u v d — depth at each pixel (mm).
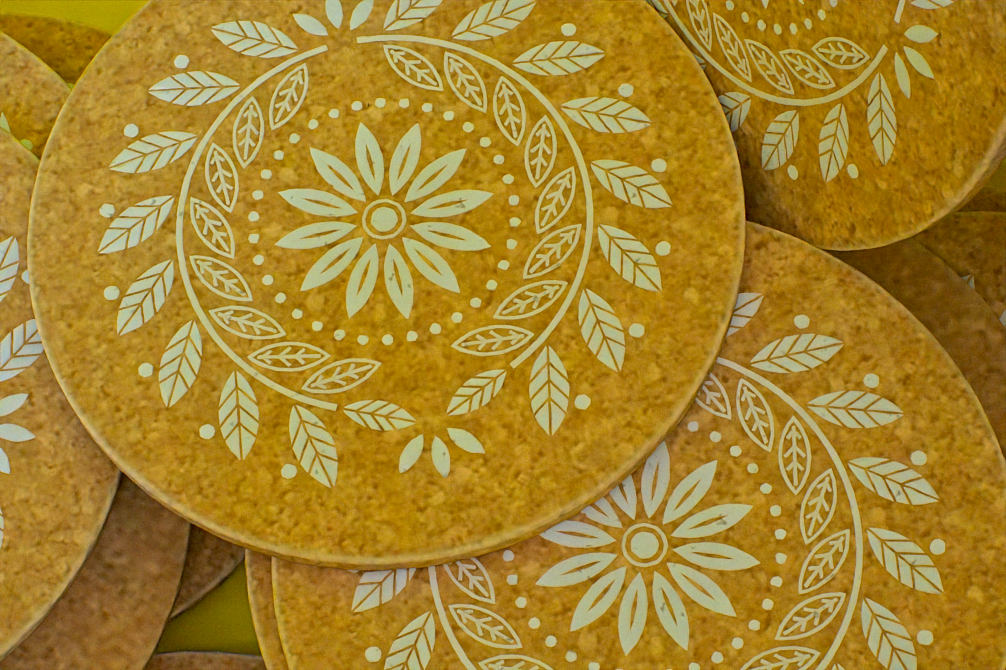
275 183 410
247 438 396
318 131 413
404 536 389
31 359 408
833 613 387
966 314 419
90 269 407
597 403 395
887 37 383
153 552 414
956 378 399
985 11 366
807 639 386
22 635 397
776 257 407
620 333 399
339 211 408
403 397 397
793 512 393
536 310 401
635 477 396
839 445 396
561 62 415
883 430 397
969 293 420
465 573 391
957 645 385
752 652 386
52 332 404
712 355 397
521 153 410
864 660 385
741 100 412
